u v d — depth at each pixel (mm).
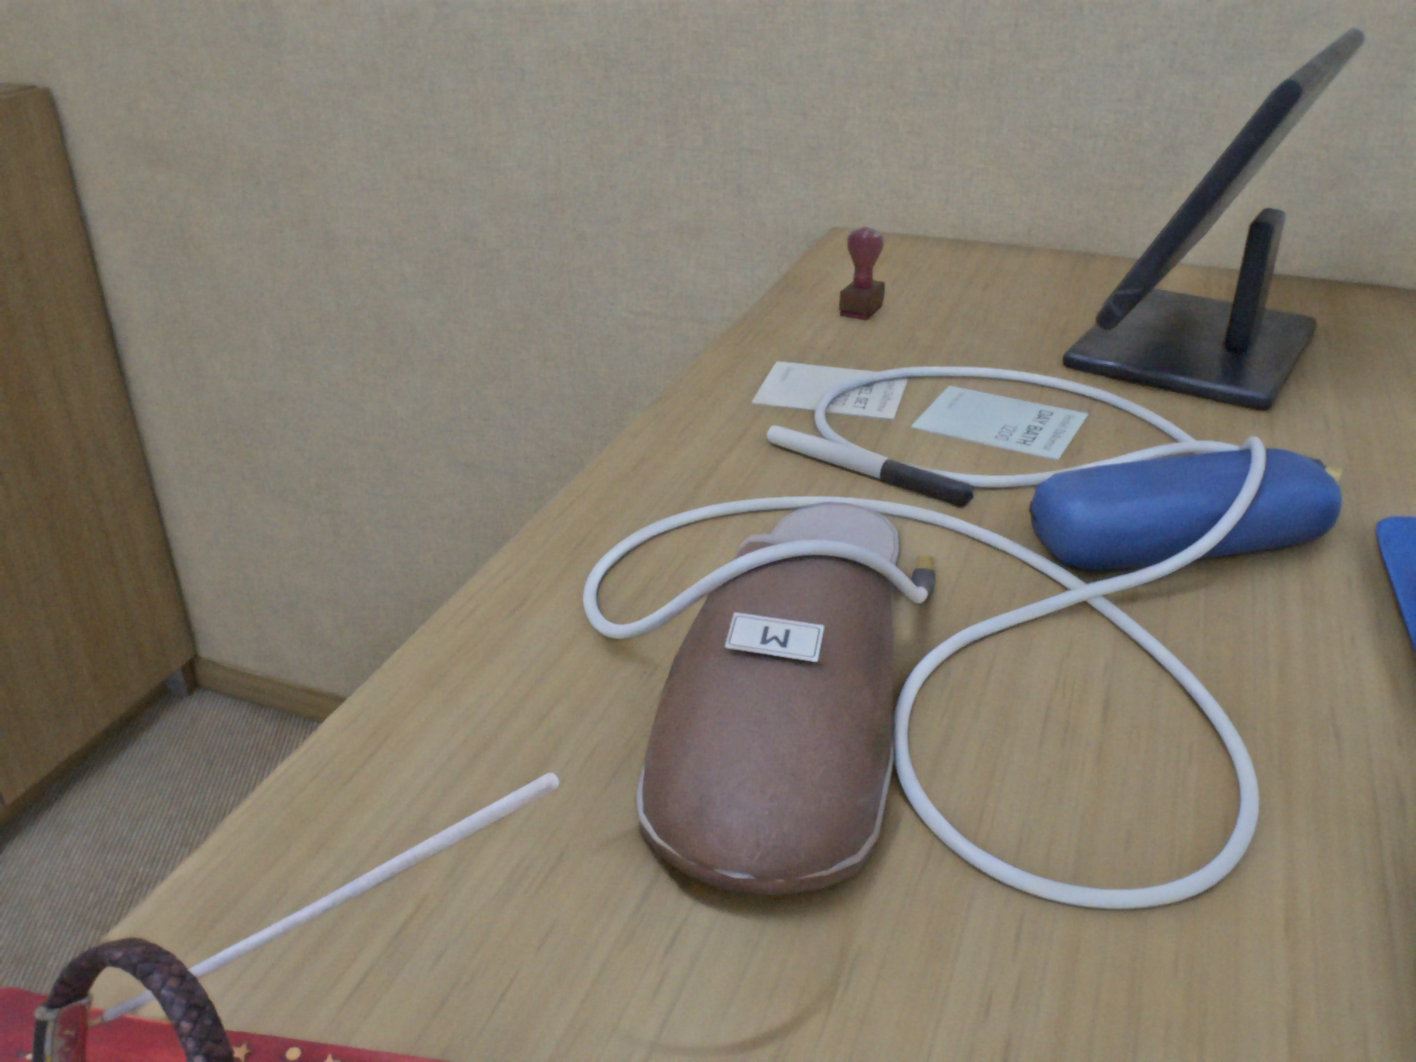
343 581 1582
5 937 1392
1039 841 429
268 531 1590
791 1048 357
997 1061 352
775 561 481
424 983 378
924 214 1069
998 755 470
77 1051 326
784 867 388
